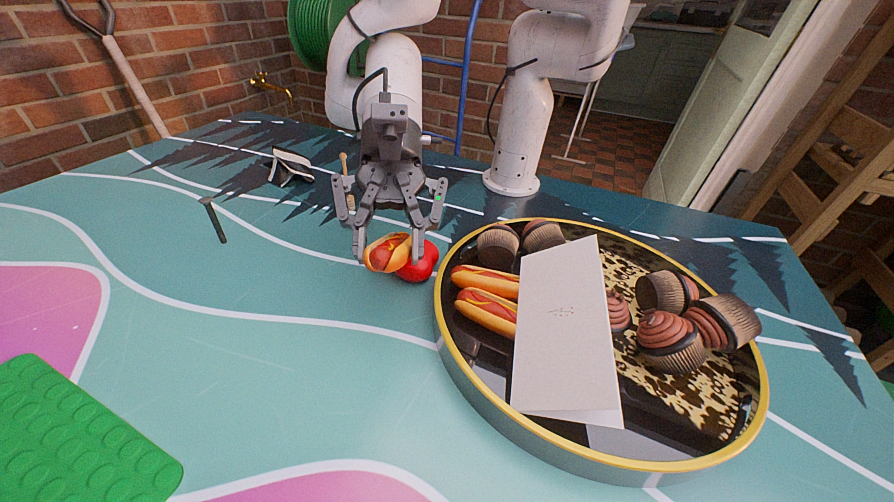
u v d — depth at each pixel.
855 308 1.362
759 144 1.284
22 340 0.391
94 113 1.135
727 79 1.620
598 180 2.632
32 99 0.999
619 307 0.389
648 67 3.603
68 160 1.111
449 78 1.512
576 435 0.331
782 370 0.409
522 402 0.330
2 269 0.475
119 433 0.316
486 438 0.332
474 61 1.431
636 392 0.370
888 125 1.041
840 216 1.215
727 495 0.305
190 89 1.384
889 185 0.863
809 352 0.432
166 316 0.426
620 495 0.301
